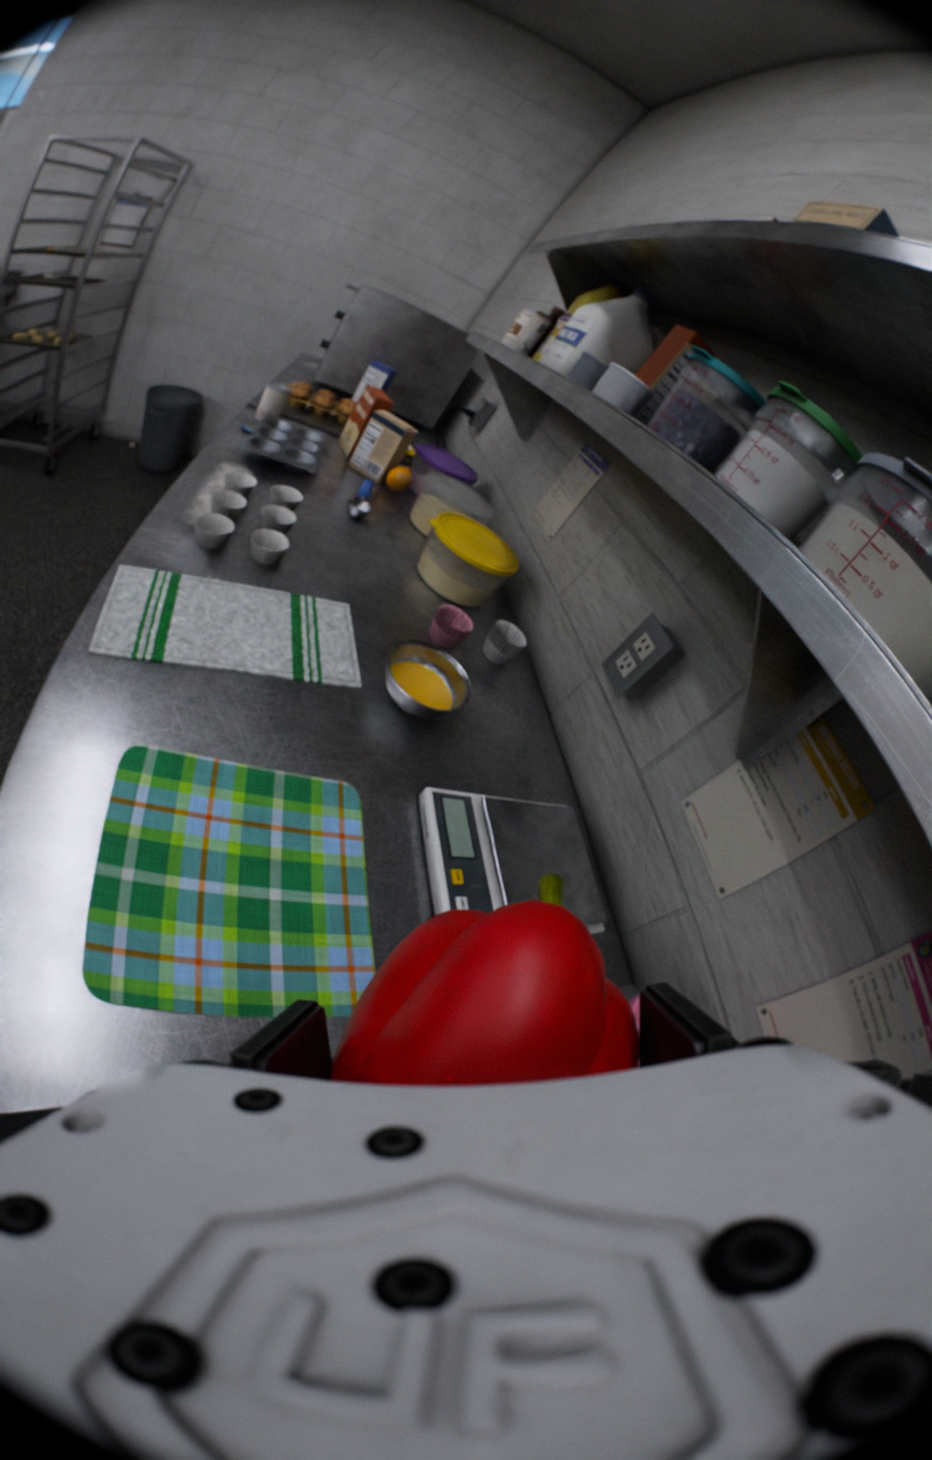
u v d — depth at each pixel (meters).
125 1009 0.248
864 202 0.257
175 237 1.146
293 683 0.554
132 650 0.437
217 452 0.785
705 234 0.290
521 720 0.768
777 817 0.445
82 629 0.411
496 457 1.271
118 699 0.400
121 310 1.354
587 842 0.670
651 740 0.630
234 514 0.664
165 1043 0.251
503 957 0.089
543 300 1.272
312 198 1.217
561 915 0.099
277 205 1.197
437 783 0.586
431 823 0.509
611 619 0.746
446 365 1.428
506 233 1.560
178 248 1.207
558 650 0.851
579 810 0.706
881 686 0.174
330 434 1.174
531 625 0.941
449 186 1.295
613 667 0.658
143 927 0.296
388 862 0.478
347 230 1.420
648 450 0.346
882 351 0.274
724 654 0.550
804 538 0.462
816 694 0.417
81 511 1.516
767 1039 0.063
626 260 0.557
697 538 0.613
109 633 0.428
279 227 1.308
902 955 0.282
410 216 1.417
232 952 0.330
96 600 0.442
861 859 0.352
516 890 0.495
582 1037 0.083
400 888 0.466
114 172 0.640
